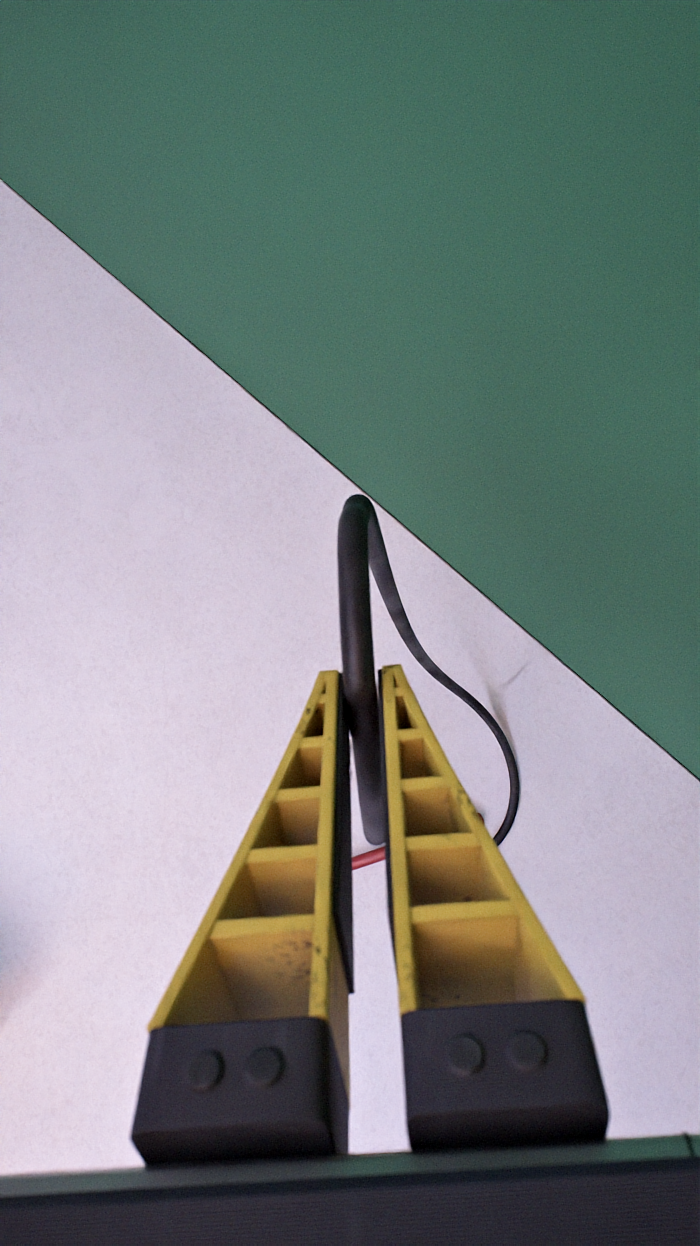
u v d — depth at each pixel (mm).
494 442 375
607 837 578
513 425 347
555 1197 82
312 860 125
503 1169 86
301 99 269
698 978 563
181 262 496
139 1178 97
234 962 118
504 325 289
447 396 372
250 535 613
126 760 587
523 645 599
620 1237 79
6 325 639
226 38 272
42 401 630
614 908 570
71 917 570
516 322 282
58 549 611
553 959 105
